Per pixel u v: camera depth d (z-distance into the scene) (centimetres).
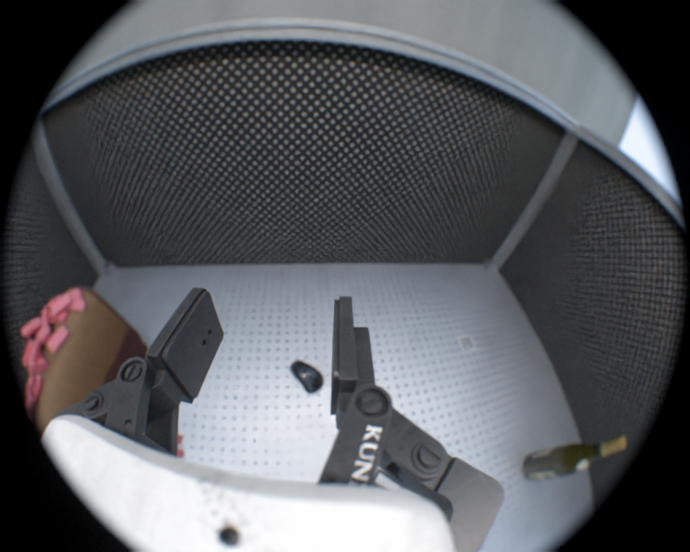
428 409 51.3
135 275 65.7
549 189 60.8
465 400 53.2
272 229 66.9
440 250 83.1
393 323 67.8
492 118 47.0
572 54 38.9
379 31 29.9
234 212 60.4
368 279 78.5
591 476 31.0
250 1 33.5
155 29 30.4
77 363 25.1
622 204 35.4
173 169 47.3
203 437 40.7
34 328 19.0
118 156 39.8
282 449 41.9
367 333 8.7
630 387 29.8
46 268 35.6
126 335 40.5
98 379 29.3
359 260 81.7
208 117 40.6
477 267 91.0
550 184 58.9
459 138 51.5
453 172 59.2
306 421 46.9
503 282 87.0
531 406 51.6
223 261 73.3
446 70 38.5
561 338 58.6
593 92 48.5
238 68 34.4
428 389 54.9
